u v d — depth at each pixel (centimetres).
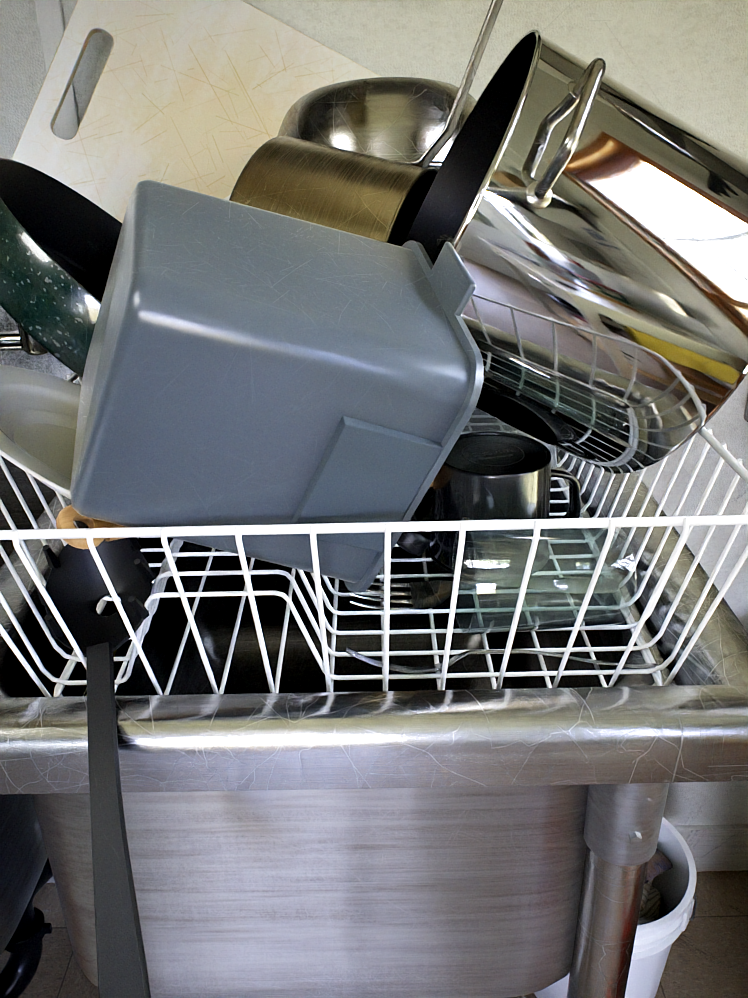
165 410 38.0
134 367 36.4
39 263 55.9
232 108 89.0
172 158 89.0
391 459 41.0
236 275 38.3
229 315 36.1
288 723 44.4
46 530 41.2
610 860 54.6
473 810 54.2
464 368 40.0
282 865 56.2
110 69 86.9
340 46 92.9
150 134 88.4
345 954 60.1
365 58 93.5
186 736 44.2
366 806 53.9
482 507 57.6
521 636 96.9
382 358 38.5
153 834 55.0
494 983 61.7
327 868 56.3
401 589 105.5
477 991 62.2
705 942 134.6
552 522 41.1
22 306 57.6
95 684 44.8
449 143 71.6
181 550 100.6
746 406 110.4
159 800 53.7
